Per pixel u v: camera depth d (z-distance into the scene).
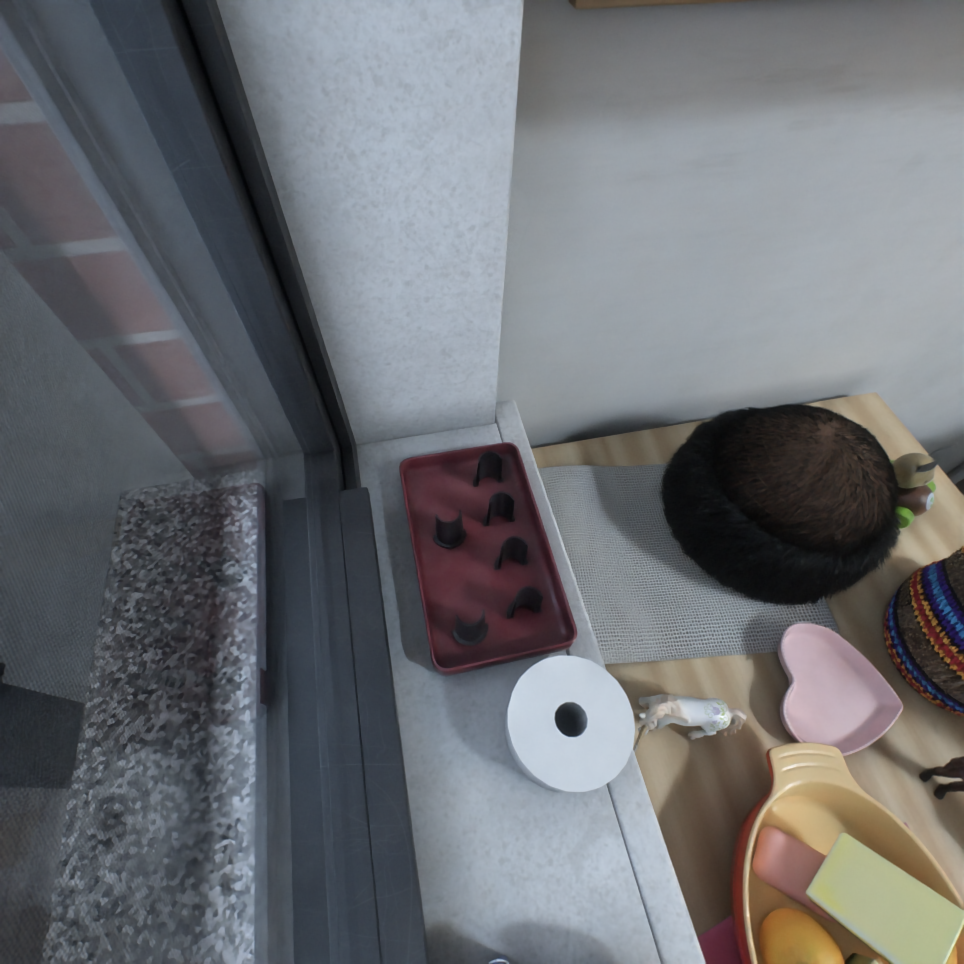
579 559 0.672
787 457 0.544
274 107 0.266
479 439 0.520
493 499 0.438
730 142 0.461
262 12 0.235
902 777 0.547
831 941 0.421
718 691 0.589
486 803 0.353
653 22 0.373
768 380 0.793
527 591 0.396
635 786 0.361
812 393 0.853
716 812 0.526
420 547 0.450
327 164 0.294
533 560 0.447
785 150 0.479
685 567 0.670
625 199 0.486
